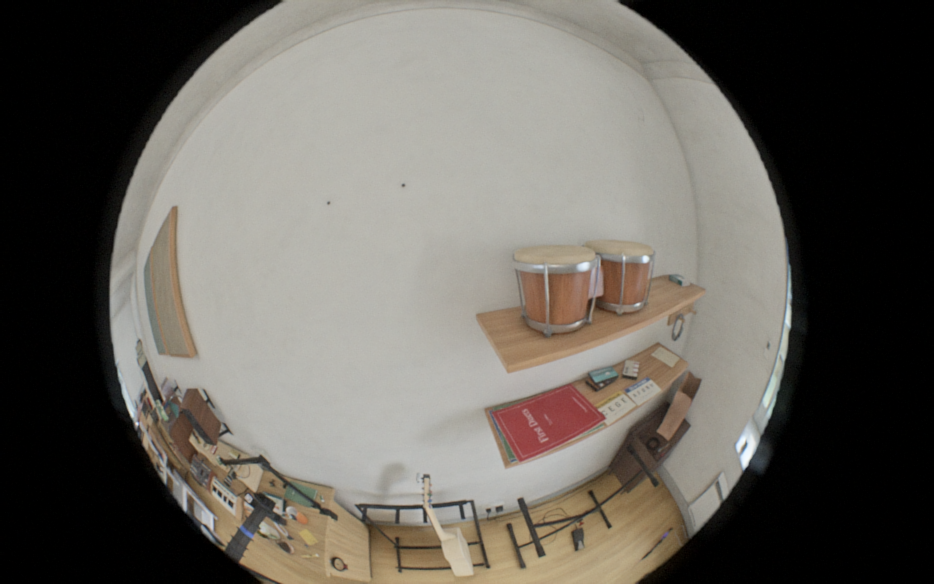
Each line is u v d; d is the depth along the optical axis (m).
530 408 0.681
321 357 0.630
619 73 0.399
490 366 0.700
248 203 0.467
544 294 0.444
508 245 0.604
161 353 0.413
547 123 0.511
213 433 0.484
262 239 0.510
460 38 0.375
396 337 0.639
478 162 0.535
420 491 0.893
